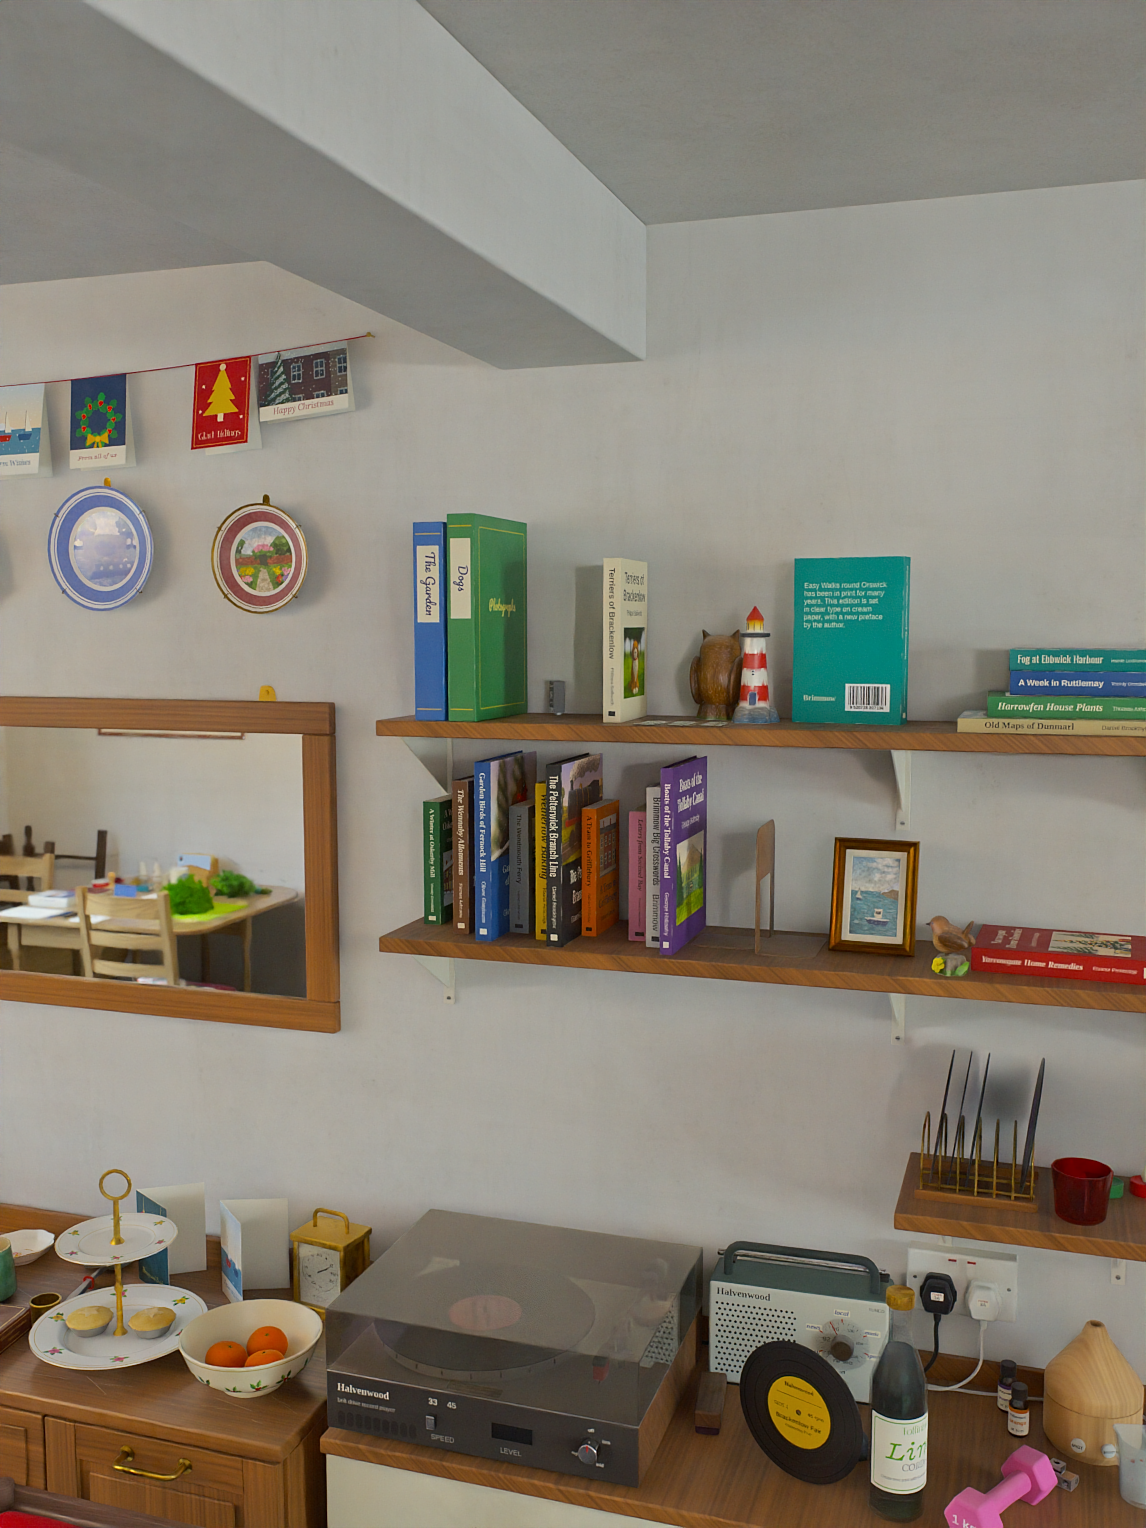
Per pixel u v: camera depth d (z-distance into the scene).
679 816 1.857
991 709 1.720
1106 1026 1.872
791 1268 1.980
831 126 1.574
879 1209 1.992
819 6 1.268
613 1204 2.120
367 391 2.121
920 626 1.899
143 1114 2.376
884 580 1.807
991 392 1.842
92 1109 2.408
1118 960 1.697
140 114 1.019
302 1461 1.874
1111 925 1.858
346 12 1.129
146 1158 2.383
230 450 2.196
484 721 1.895
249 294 2.168
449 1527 1.802
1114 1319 1.904
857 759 1.942
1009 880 1.893
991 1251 1.944
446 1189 2.207
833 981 1.759
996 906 1.902
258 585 2.197
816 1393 1.718
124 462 2.227
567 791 1.891
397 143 1.222
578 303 1.694
